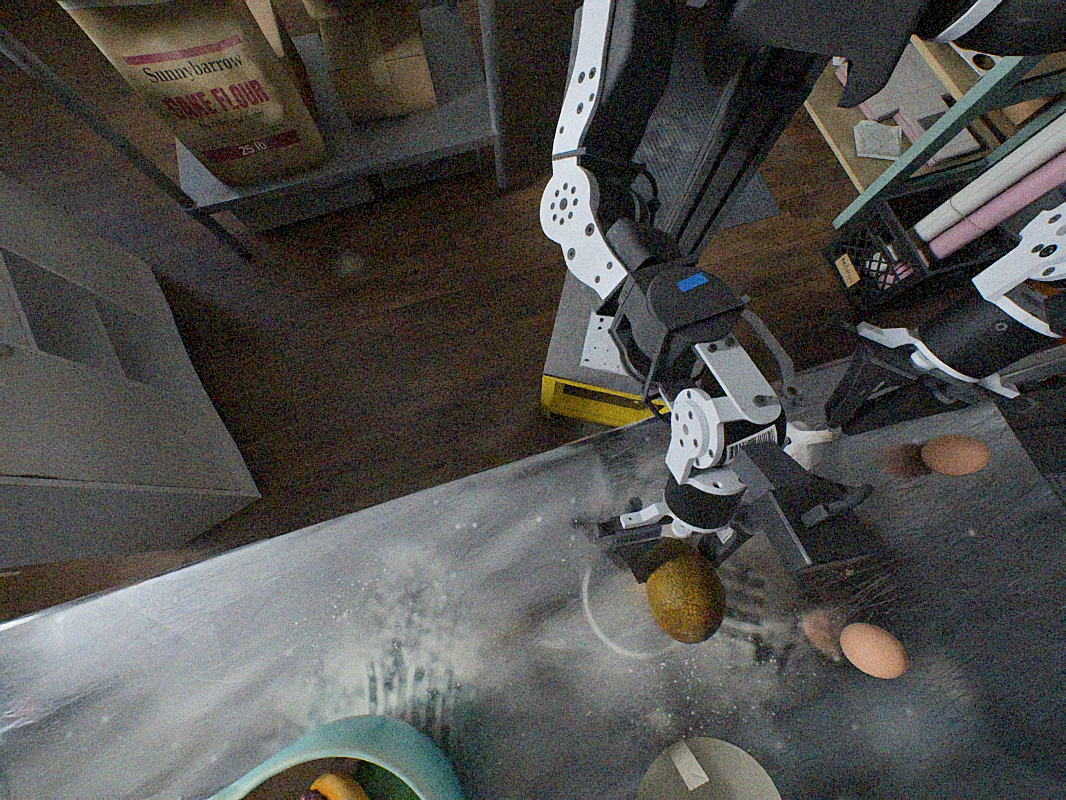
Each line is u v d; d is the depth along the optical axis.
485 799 0.382
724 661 0.412
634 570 0.377
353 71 1.236
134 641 0.417
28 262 1.027
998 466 0.463
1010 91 1.130
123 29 0.935
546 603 0.426
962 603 0.426
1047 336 0.266
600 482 0.459
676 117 1.742
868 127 1.521
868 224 1.450
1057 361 0.688
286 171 1.303
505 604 0.426
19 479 0.711
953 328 0.295
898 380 0.336
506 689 0.405
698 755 0.390
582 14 0.322
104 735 0.396
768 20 0.314
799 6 0.302
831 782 0.385
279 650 0.415
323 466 1.358
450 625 0.420
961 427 0.475
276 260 1.565
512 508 0.451
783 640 0.417
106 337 1.146
